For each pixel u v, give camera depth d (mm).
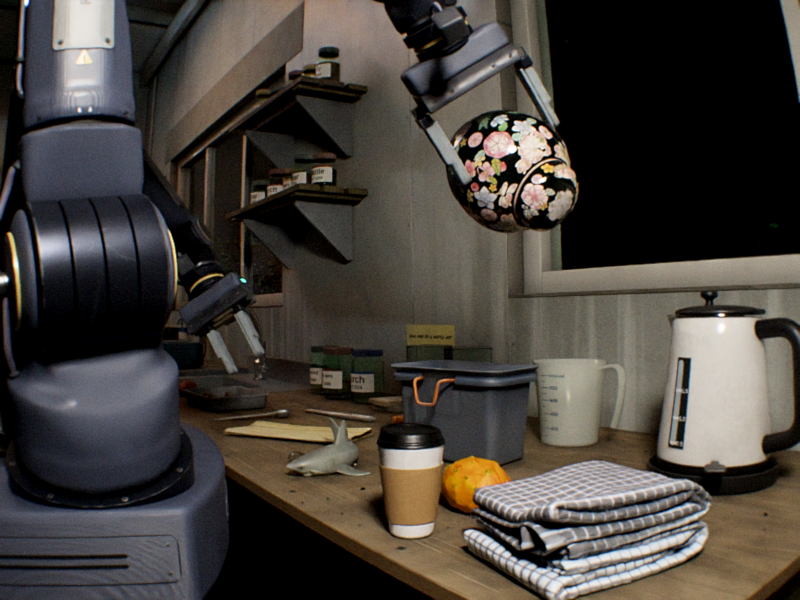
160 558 422
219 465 573
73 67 389
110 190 427
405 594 613
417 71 611
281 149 2301
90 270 386
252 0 2794
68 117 389
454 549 582
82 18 390
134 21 3821
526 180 662
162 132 4180
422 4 580
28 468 418
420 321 1702
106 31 401
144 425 434
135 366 440
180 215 998
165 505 437
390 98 1812
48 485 414
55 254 372
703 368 720
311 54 2244
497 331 1458
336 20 2090
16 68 408
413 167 1722
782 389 891
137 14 3689
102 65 401
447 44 547
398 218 1783
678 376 750
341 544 638
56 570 392
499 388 890
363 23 1939
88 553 402
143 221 418
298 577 1710
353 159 1986
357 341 1970
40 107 386
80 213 395
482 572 522
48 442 403
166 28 3927
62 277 374
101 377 422
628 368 1156
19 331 395
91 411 410
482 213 699
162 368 462
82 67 393
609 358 1194
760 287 924
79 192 412
